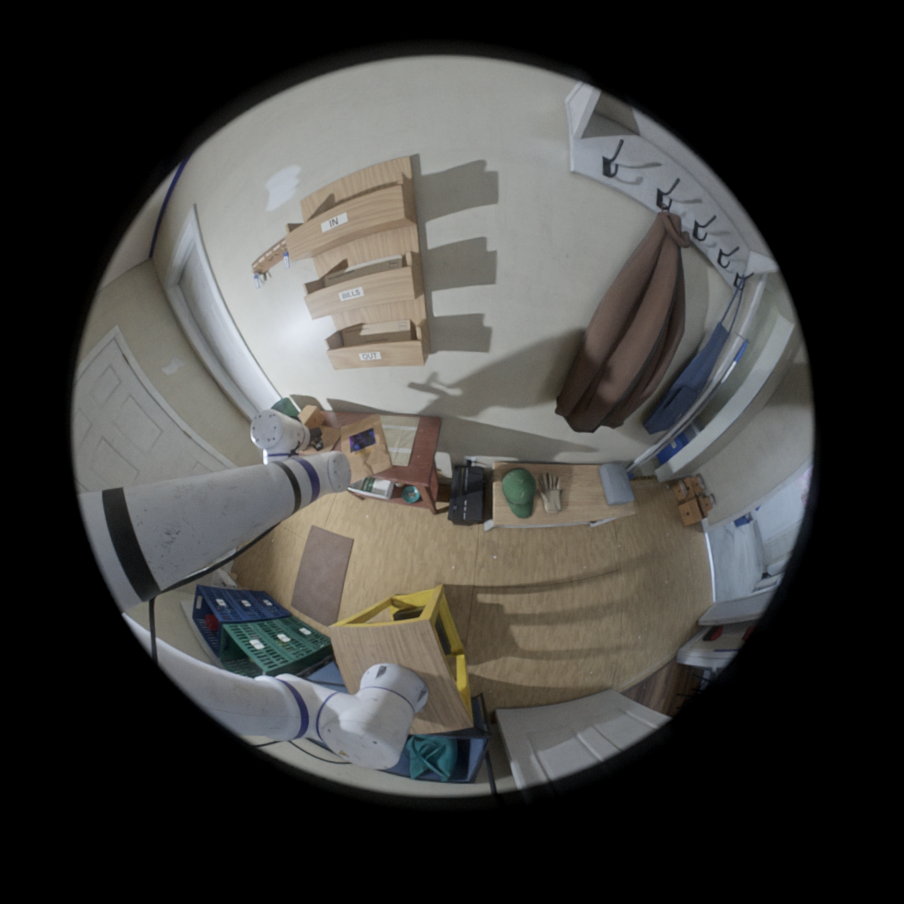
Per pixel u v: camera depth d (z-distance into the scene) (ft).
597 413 1.470
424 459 1.988
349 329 1.541
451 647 1.681
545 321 1.281
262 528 0.446
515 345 1.532
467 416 2.414
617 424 1.562
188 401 1.722
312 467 0.896
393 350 1.430
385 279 0.962
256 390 3.017
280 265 0.936
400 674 0.600
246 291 1.049
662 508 2.800
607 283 0.833
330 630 0.887
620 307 0.721
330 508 4.017
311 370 2.077
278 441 1.005
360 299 1.081
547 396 1.925
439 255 1.009
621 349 0.972
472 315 1.382
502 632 2.027
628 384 1.046
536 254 0.869
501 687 1.062
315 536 3.455
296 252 0.710
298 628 1.577
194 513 0.170
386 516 3.923
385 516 3.922
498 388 1.971
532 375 1.751
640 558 2.208
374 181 0.483
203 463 2.195
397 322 1.466
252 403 3.515
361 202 0.511
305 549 3.188
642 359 0.835
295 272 1.037
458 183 0.531
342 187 0.475
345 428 2.362
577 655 1.186
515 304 1.232
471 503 2.957
